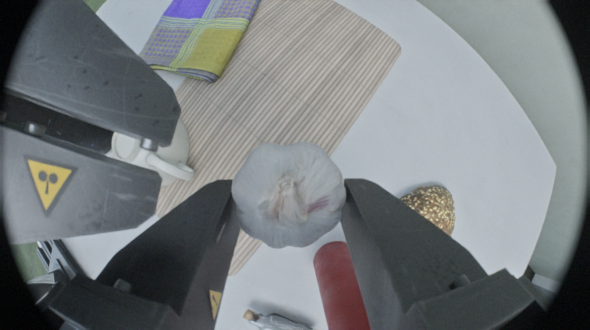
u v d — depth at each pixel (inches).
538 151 9.82
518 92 11.92
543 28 6.15
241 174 3.18
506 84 12.62
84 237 8.74
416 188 9.41
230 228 3.23
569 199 12.07
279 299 8.81
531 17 6.41
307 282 8.92
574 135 8.33
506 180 9.53
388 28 10.27
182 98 9.51
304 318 8.70
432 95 9.91
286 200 2.46
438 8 12.47
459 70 10.16
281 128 9.43
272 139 9.38
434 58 10.16
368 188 3.53
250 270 8.94
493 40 10.60
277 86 9.61
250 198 2.89
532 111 11.66
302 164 2.94
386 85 9.88
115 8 10.44
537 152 9.81
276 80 9.64
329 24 10.02
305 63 9.75
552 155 11.97
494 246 9.08
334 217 3.12
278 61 9.74
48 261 7.83
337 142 9.41
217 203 3.10
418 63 10.08
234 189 3.14
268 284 8.89
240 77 9.64
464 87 10.04
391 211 2.85
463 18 11.37
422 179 9.46
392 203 3.05
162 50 9.20
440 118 9.79
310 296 8.85
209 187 3.57
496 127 9.86
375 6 10.43
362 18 10.12
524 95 11.48
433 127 9.73
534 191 9.48
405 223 2.56
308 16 10.05
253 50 9.79
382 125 9.67
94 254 8.66
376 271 2.09
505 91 10.19
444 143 9.66
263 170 3.01
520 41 8.47
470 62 10.27
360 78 9.72
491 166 9.59
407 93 9.87
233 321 8.60
